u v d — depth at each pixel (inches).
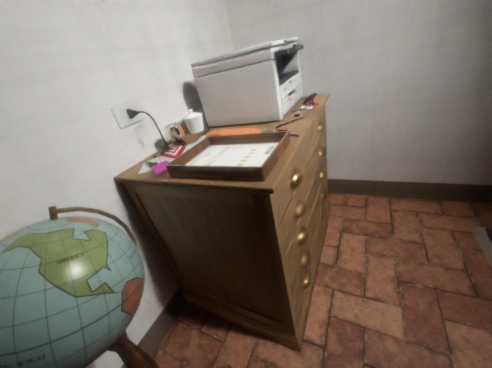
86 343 14.13
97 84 28.99
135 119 33.69
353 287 41.67
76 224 16.62
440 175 52.57
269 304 32.83
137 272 17.99
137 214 35.23
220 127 42.06
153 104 36.81
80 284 14.01
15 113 22.33
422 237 47.60
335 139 58.97
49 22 24.32
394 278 41.40
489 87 41.36
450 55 41.40
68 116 26.33
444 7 38.64
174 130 33.78
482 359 29.57
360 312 37.77
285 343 35.64
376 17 43.09
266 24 51.93
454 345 31.41
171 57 39.66
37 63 23.61
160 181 26.56
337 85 52.12
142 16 34.20
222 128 41.08
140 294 18.40
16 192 22.69
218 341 38.90
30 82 23.20
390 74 46.74
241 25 54.40
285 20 49.88
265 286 30.62
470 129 45.74
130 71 32.93
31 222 23.86
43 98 24.20
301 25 49.06
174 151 32.20
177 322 43.59
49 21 24.32
